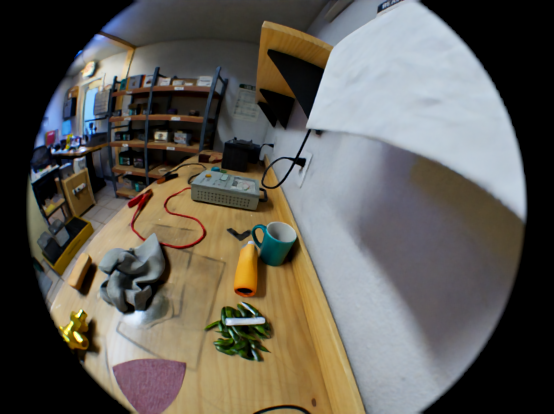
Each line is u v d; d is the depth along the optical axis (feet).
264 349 0.578
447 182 0.264
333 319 0.646
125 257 0.575
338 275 0.760
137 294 0.502
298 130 1.873
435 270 0.265
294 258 1.235
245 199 1.738
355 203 0.745
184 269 0.894
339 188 0.906
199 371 0.365
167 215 1.290
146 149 3.901
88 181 2.733
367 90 0.196
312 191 1.269
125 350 0.232
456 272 0.185
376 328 0.401
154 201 1.386
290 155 2.059
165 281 0.746
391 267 0.453
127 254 0.596
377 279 0.503
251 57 3.970
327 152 1.099
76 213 2.137
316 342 0.646
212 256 1.095
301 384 0.412
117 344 0.224
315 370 0.498
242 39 3.281
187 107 4.684
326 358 0.511
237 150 2.791
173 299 0.671
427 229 0.333
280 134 3.008
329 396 0.318
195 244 1.133
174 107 4.510
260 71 1.285
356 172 0.761
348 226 0.773
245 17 1.886
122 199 4.586
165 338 0.441
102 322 0.251
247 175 2.980
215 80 3.281
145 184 4.933
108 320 0.293
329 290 0.797
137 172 4.235
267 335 0.680
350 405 0.188
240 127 5.684
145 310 0.510
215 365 0.430
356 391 0.245
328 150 1.086
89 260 0.421
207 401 0.221
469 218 0.176
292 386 0.398
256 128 5.823
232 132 5.741
